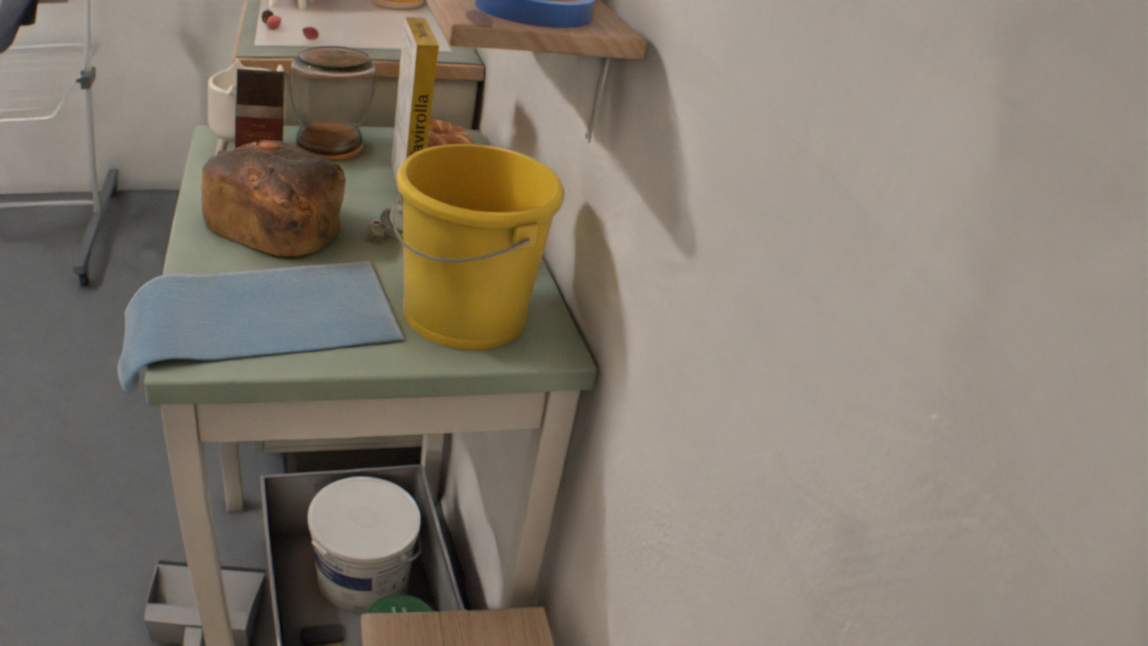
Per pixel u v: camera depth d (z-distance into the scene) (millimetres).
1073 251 306
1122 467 292
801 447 548
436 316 871
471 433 1510
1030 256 332
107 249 2294
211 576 922
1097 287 296
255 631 1405
